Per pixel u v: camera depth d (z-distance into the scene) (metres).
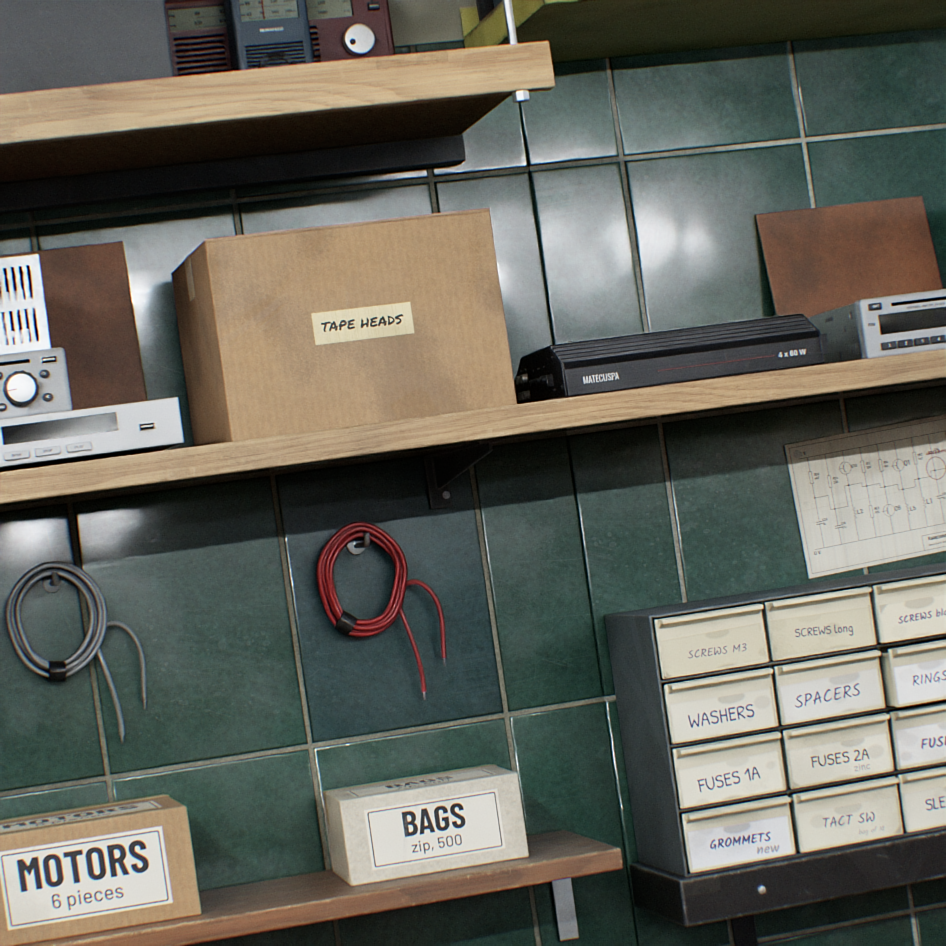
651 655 2.399
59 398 2.192
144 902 2.257
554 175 2.555
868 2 2.456
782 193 2.611
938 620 2.455
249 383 2.204
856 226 2.620
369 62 2.139
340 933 2.468
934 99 2.657
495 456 2.529
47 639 2.415
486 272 2.263
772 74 2.616
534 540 2.534
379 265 2.239
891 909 2.599
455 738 2.504
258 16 2.365
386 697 2.490
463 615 2.513
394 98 2.143
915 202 2.640
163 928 2.229
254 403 2.204
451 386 2.249
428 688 2.501
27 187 2.407
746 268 2.597
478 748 2.509
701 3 2.346
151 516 2.445
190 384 2.395
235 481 2.466
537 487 2.537
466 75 2.159
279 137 2.373
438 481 2.497
